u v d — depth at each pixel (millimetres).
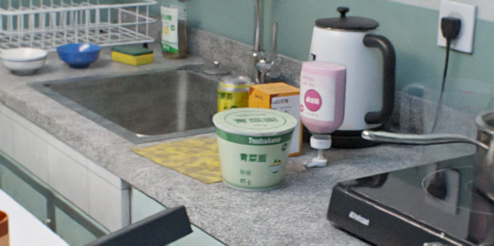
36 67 2220
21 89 2101
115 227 1716
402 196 1305
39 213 2033
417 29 1808
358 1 1937
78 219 1845
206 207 1430
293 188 1521
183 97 2333
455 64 1740
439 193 1321
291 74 2147
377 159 1678
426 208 1263
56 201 1929
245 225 1365
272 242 1308
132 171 1609
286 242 1309
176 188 1508
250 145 1461
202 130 1818
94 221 1795
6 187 2191
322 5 2038
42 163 1976
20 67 2203
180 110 2342
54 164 1919
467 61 1714
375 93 1742
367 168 1628
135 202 1624
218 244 1407
